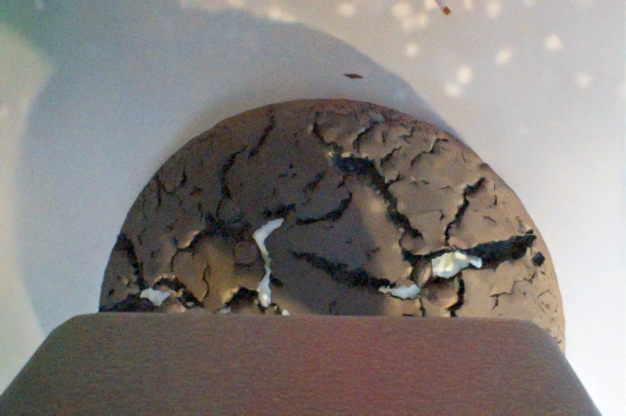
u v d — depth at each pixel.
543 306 0.180
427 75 0.188
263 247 0.178
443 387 0.052
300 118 0.179
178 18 0.192
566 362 0.058
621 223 0.188
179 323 0.059
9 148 0.198
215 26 0.191
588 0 0.183
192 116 0.194
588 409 0.050
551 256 0.190
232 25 0.191
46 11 0.194
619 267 0.189
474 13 0.186
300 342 0.057
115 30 0.193
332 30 0.189
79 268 0.200
